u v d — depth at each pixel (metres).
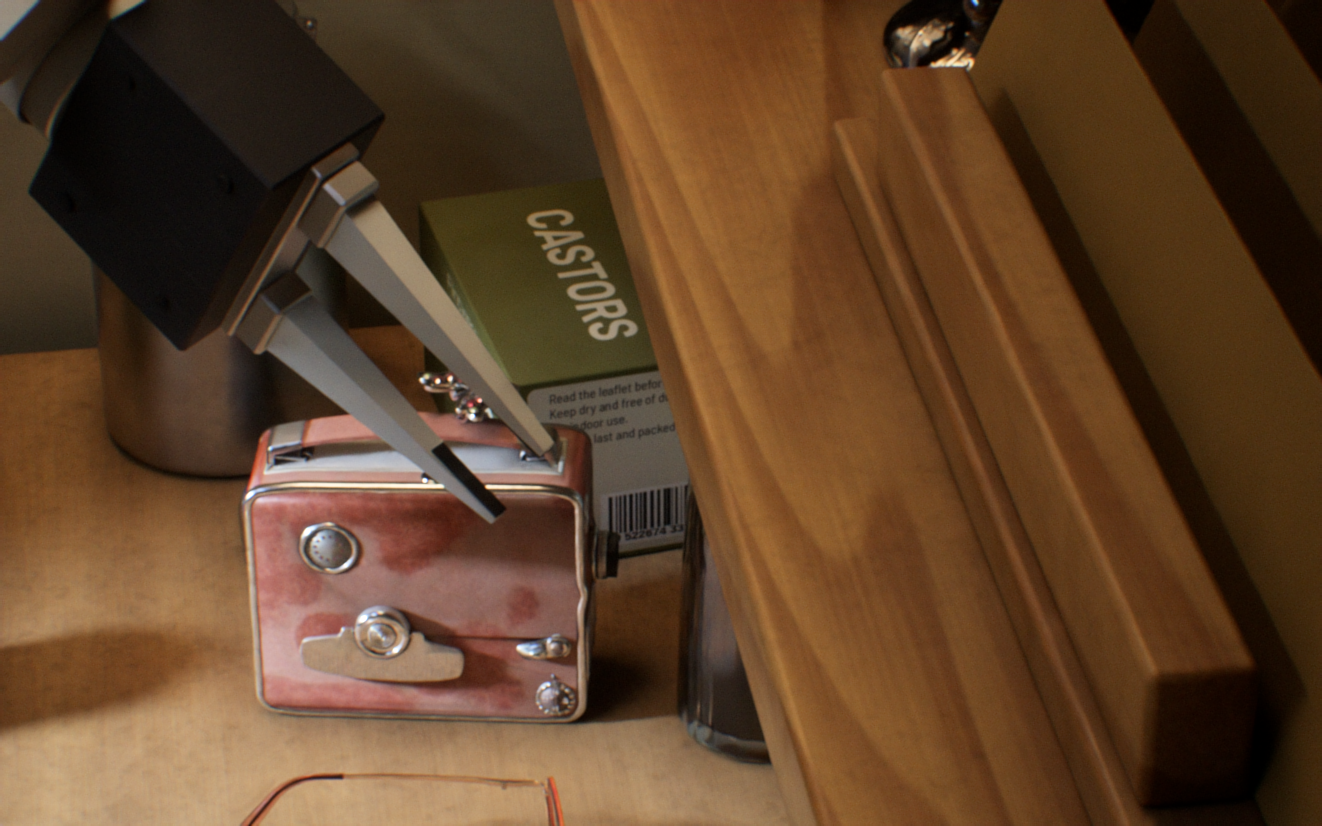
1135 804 0.560
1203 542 0.596
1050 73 0.703
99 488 1.807
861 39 0.808
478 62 1.900
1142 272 0.643
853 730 0.596
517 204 1.835
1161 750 0.552
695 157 0.762
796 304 0.711
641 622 1.709
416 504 1.590
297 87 1.275
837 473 0.661
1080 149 0.681
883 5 0.823
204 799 1.598
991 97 0.726
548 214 1.826
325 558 1.606
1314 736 0.548
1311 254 0.646
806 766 0.589
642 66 0.798
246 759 1.622
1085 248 0.667
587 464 1.613
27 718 1.648
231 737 1.636
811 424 0.675
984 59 0.735
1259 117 0.679
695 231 0.736
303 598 1.617
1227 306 0.610
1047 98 0.701
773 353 0.696
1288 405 0.582
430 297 1.270
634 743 1.631
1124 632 0.558
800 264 0.724
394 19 1.882
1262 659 0.568
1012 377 0.620
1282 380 0.586
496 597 1.611
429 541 1.599
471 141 1.922
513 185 1.938
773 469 0.662
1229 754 0.555
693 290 0.716
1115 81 0.675
